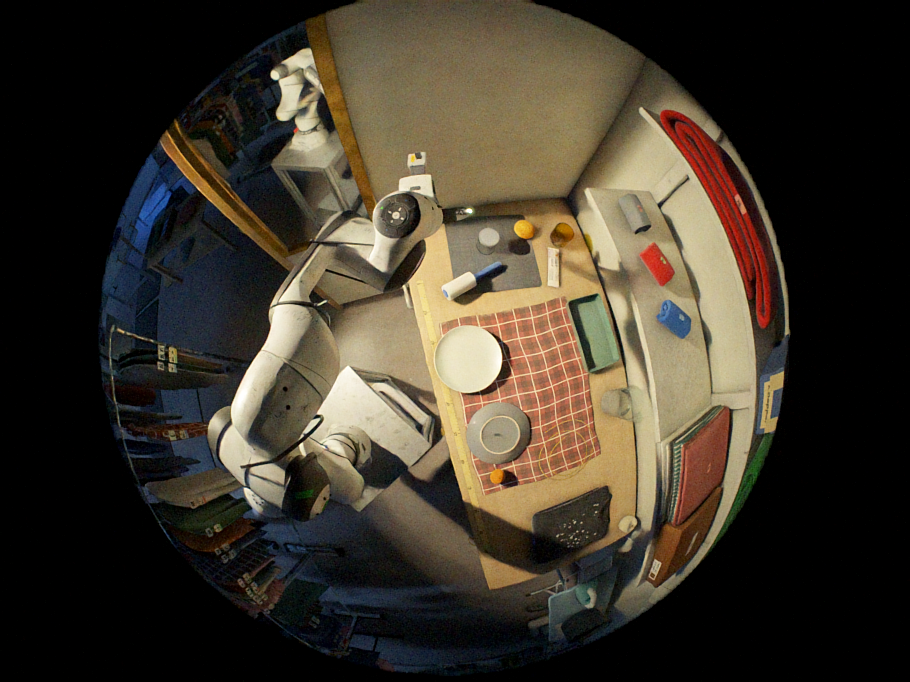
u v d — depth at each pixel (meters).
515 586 1.585
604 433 0.958
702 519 0.332
